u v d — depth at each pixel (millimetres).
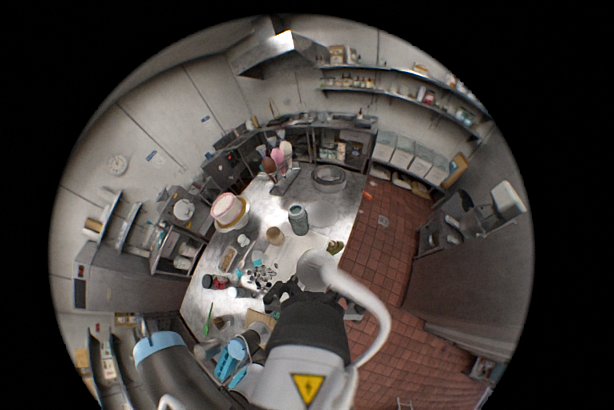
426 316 649
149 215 1067
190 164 1297
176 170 1147
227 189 2277
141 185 765
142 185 779
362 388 793
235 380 357
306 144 1544
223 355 410
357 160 1538
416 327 864
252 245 658
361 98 680
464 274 322
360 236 1405
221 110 1039
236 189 2346
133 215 739
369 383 797
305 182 730
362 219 1463
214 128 1210
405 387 591
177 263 1569
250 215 747
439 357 555
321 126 1080
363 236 1395
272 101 1166
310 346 60
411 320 919
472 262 268
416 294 796
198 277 712
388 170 1571
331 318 82
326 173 686
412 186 1336
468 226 356
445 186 756
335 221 590
